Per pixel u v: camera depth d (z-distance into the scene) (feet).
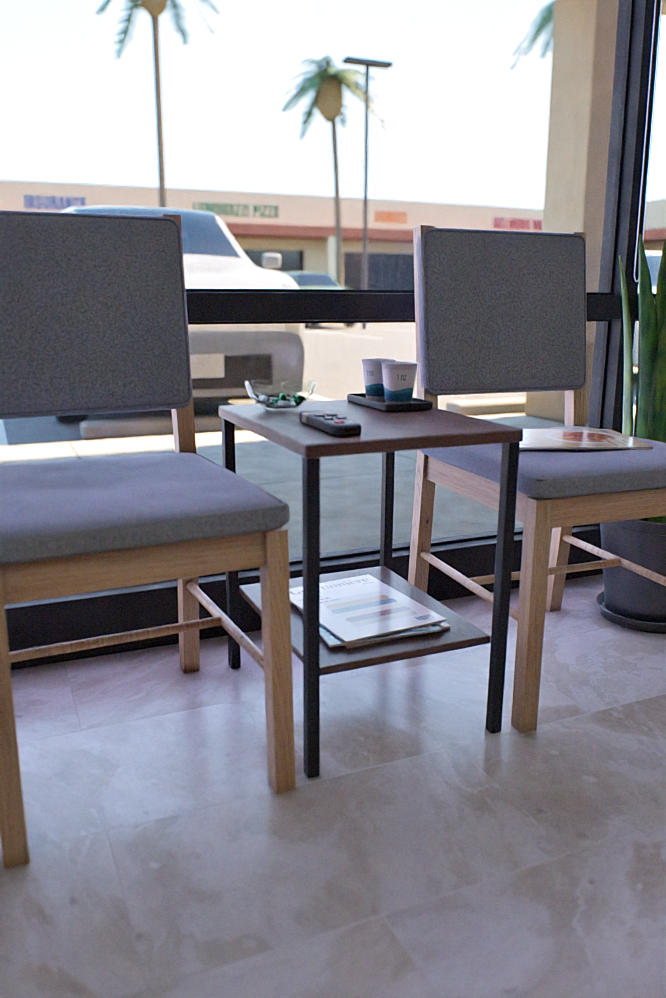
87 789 4.216
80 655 5.737
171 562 3.704
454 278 5.609
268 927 3.288
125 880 3.551
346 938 3.232
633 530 6.041
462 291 5.639
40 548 3.357
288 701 4.101
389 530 5.863
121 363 4.779
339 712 5.029
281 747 4.138
